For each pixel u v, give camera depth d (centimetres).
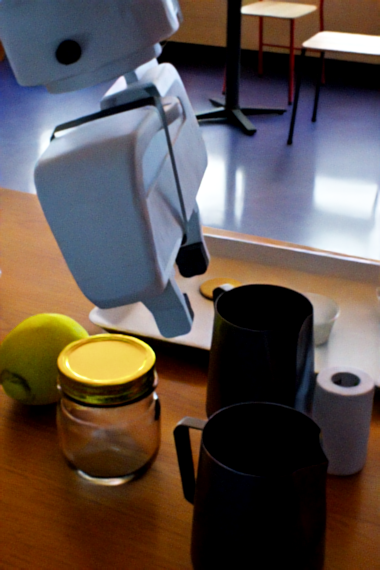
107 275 41.7
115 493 68.8
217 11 555.3
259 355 69.5
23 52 44.1
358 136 436.6
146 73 53.8
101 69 44.7
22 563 62.1
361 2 515.7
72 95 498.8
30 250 107.5
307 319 70.9
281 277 100.6
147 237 40.9
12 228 113.2
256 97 496.4
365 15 517.8
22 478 70.3
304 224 341.3
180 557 62.8
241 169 394.2
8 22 43.7
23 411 78.3
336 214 350.2
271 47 550.1
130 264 41.3
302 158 407.5
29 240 110.0
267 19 543.9
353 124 453.8
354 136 436.5
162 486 69.6
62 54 42.2
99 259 41.5
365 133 440.9
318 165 399.5
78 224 41.1
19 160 403.7
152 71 53.8
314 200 362.8
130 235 40.8
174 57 579.2
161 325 49.0
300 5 497.1
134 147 40.7
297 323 75.8
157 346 87.5
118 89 52.0
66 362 67.6
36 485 69.5
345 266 100.6
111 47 43.2
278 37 545.6
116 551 63.2
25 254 106.5
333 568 61.8
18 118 460.4
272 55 551.8
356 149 419.3
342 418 68.3
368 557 62.8
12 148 418.4
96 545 63.8
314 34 535.3
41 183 41.3
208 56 570.1
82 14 42.4
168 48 579.6
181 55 577.8
